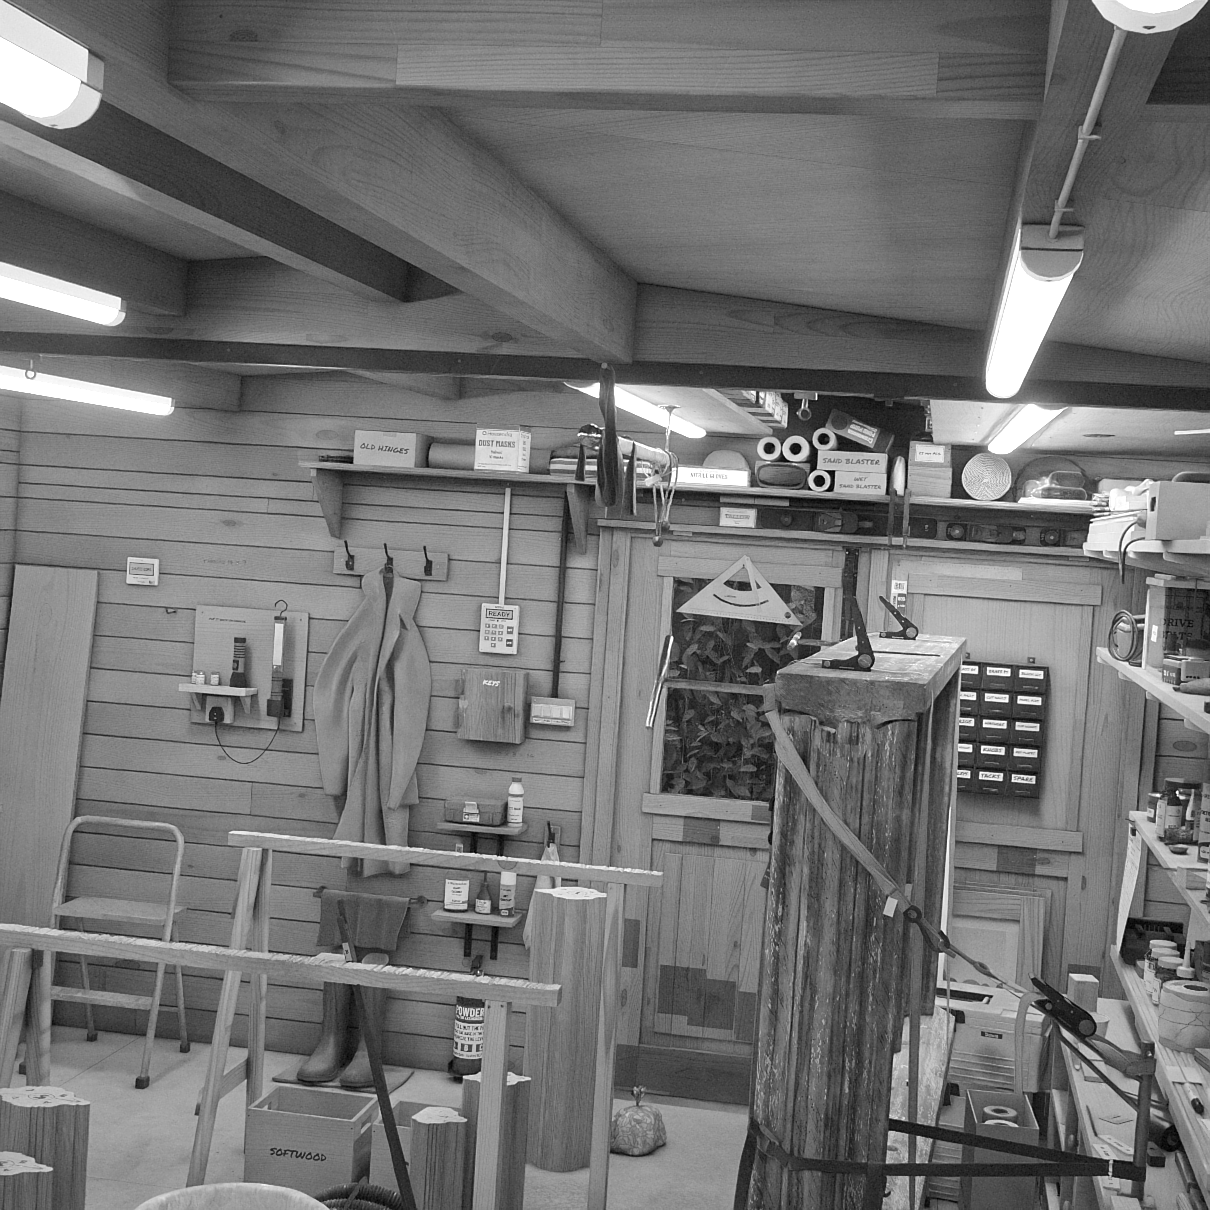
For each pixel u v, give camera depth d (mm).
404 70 1433
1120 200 2097
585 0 1406
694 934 5925
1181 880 3473
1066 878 5714
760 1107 3231
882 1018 3178
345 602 6105
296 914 6172
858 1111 3180
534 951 5277
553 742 5993
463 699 5964
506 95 1435
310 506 6116
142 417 6213
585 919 5206
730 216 2662
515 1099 3936
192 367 5740
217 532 6178
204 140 1656
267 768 6173
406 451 5773
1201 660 3908
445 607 6043
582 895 5249
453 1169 3872
